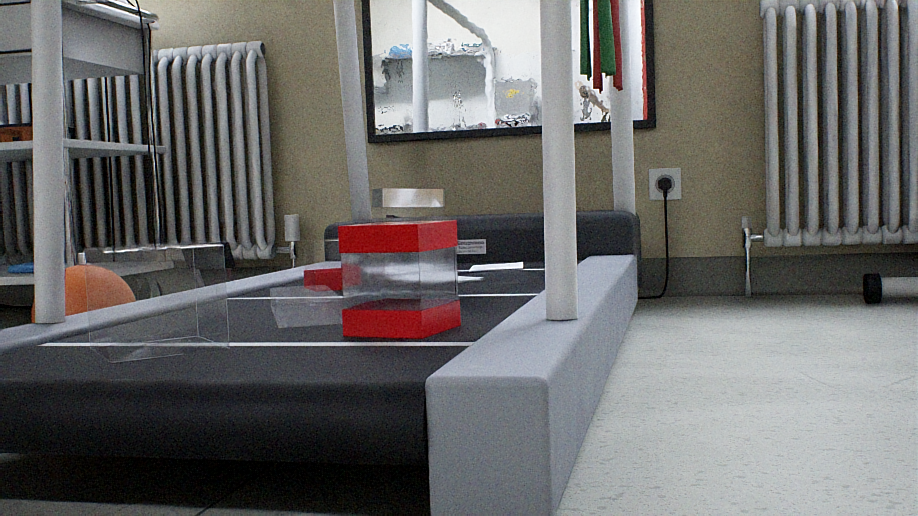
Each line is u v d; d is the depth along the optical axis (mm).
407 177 2650
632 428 1138
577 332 951
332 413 759
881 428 1094
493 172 2591
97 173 2734
